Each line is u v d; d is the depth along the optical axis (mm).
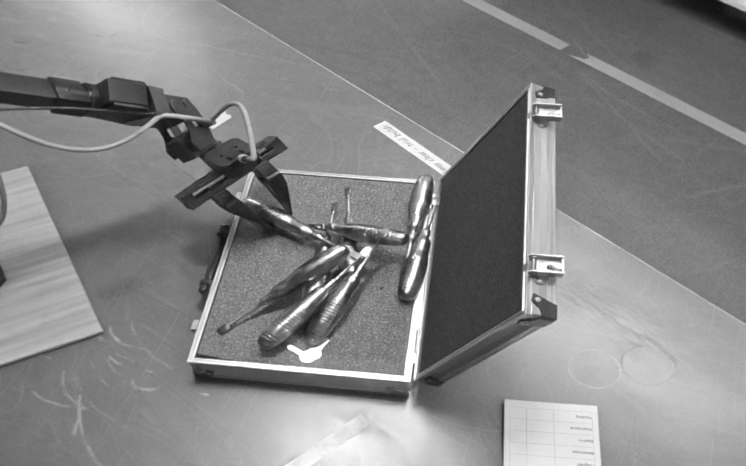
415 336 943
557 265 730
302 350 931
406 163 1196
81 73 1319
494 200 878
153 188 1159
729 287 2027
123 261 1074
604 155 2322
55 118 1250
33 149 1207
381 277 999
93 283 1051
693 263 2075
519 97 917
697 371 977
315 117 1258
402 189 1093
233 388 956
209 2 1448
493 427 927
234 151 890
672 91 2504
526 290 717
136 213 1128
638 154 2326
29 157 1196
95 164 1188
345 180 1103
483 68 2566
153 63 1338
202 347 932
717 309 1035
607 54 2617
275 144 991
